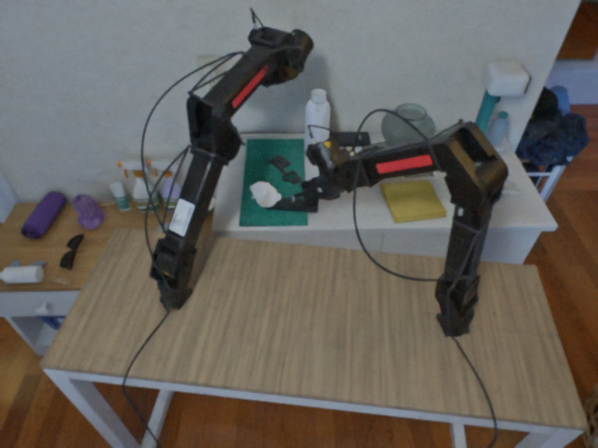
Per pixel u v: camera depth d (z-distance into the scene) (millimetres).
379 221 1200
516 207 1244
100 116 1449
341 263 1057
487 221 741
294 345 906
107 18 1228
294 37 938
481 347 907
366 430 1590
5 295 1448
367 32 1277
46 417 1610
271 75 1010
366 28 1269
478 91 1424
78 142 1519
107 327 930
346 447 1550
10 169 1594
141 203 1600
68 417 1611
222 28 1257
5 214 1728
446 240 1248
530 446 927
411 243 1253
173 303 951
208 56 1307
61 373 887
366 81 1387
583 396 1685
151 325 935
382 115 1478
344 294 995
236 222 1191
